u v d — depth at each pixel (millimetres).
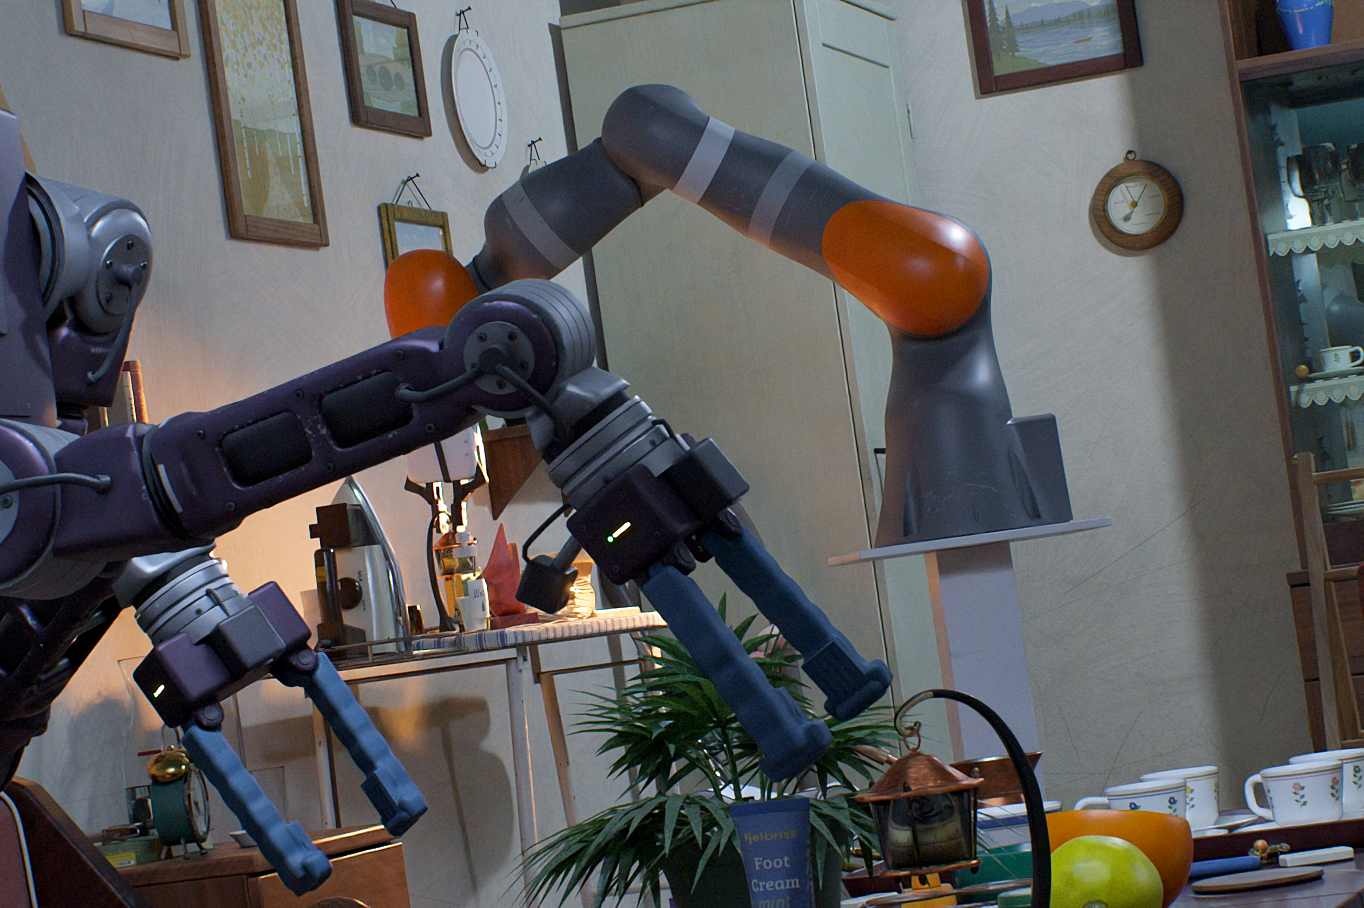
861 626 6878
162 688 2383
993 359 5204
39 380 2529
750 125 6940
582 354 2028
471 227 6546
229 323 5581
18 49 5089
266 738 5494
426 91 6443
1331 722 5186
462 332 2008
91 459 2086
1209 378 7351
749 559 2065
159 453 2069
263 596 2419
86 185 5217
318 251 5921
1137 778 7397
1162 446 7380
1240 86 7010
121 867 4607
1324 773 2853
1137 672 7397
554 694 6043
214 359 5516
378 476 6013
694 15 6973
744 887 2425
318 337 5874
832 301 6893
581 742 6681
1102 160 7415
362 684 5838
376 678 5353
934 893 2667
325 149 6005
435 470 5341
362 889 4746
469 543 5337
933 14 7520
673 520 1983
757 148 5202
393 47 6312
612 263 7024
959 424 5112
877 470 6911
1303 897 2472
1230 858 2726
